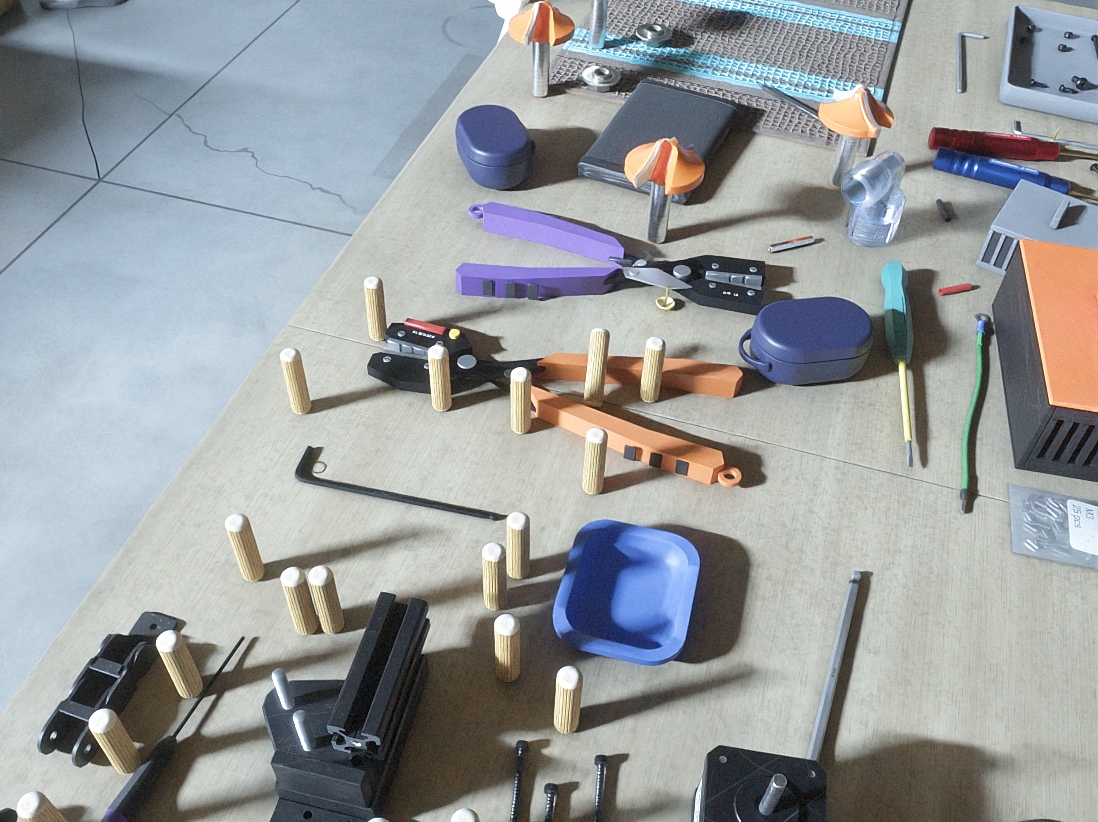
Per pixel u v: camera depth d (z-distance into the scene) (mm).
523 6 843
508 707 411
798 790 349
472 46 2350
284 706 389
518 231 617
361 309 573
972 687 421
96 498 1427
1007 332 550
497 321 569
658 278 580
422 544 465
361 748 373
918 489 494
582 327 568
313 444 504
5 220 1862
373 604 442
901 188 669
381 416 518
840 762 398
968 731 407
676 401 530
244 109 2141
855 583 451
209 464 494
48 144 2037
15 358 1614
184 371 1603
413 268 599
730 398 533
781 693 418
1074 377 479
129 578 448
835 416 526
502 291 580
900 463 505
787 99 730
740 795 345
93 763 389
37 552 1361
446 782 389
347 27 2402
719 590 451
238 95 2179
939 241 631
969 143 691
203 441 504
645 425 518
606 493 487
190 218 1876
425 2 2500
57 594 1317
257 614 437
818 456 507
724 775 352
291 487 485
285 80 2226
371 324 546
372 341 556
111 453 1484
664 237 618
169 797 381
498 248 614
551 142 696
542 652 428
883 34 814
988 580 458
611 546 459
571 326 568
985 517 483
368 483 488
